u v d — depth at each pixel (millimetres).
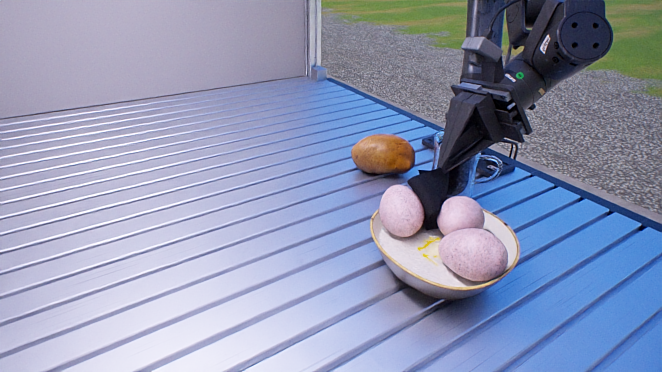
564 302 507
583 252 592
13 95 970
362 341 449
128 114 1022
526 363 431
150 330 462
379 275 540
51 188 711
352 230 624
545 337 468
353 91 1239
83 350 433
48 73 988
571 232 643
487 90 527
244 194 708
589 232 634
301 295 506
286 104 1115
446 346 450
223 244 588
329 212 677
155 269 543
